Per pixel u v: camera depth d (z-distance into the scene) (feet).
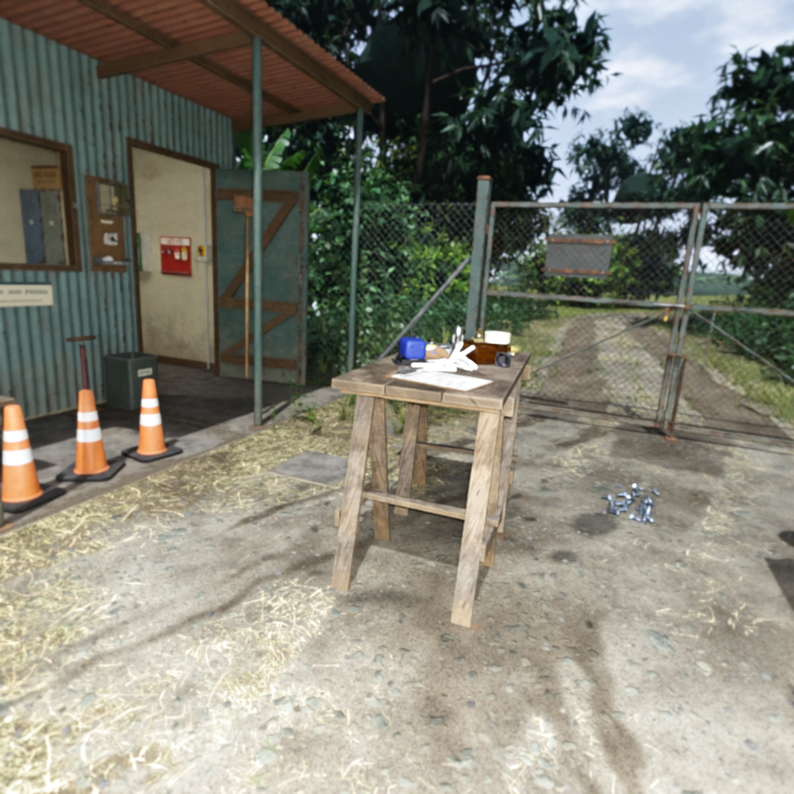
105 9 10.144
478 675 5.235
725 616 6.442
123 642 5.397
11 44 10.828
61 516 7.883
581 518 8.860
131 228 13.958
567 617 6.224
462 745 4.450
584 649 5.701
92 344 13.407
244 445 11.403
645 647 5.796
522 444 12.645
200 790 3.948
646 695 5.120
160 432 10.435
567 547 7.862
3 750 4.180
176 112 14.809
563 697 5.028
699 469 11.652
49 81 11.576
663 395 13.794
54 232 18.425
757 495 10.345
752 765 4.448
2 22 10.643
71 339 12.330
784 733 4.792
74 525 7.645
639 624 6.181
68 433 11.440
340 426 13.198
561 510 9.122
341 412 13.807
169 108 14.576
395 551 7.450
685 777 4.296
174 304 19.027
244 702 4.749
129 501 8.488
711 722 4.855
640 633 6.023
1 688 4.760
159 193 18.346
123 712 4.578
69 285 12.654
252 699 4.786
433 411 15.191
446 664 5.354
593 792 4.118
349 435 12.526
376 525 7.664
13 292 11.436
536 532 8.269
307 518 8.268
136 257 14.193
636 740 4.610
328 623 5.861
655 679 5.335
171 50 11.623
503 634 5.857
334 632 5.722
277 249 16.455
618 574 7.202
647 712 4.918
